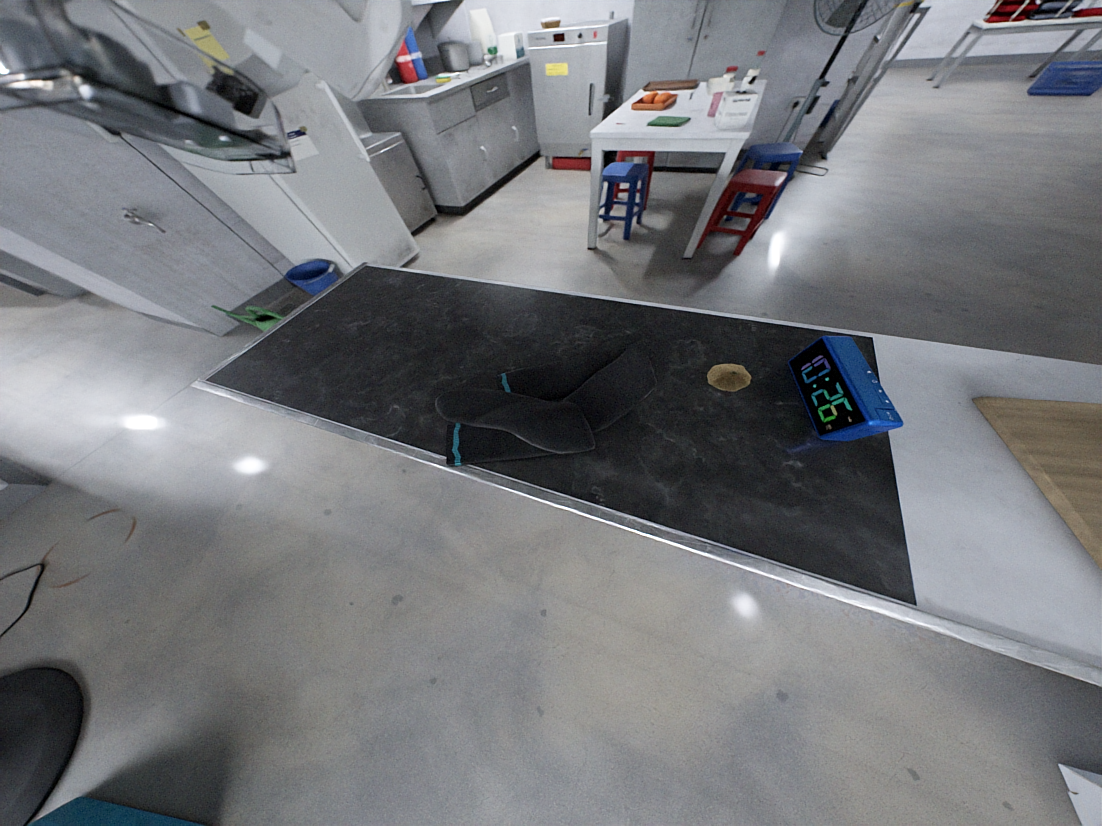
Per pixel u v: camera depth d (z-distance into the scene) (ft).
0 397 5.499
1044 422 0.982
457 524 3.563
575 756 2.429
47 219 4.003
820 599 2.895
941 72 13.411
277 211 5.131
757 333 1.362
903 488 0.936
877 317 5.001
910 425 1.054
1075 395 1.073
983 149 8.456
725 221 7.201
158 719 2.752
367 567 3.364
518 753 2.462
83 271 4.587
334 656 2.923
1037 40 12.748
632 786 2.317
